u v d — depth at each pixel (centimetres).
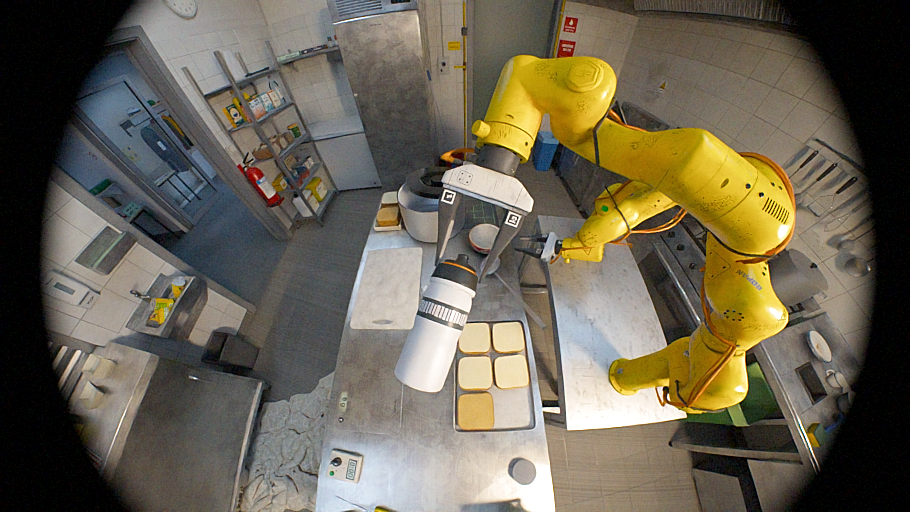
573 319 71.0
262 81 156.1
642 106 176.7
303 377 137.3
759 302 15.9
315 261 203.1
